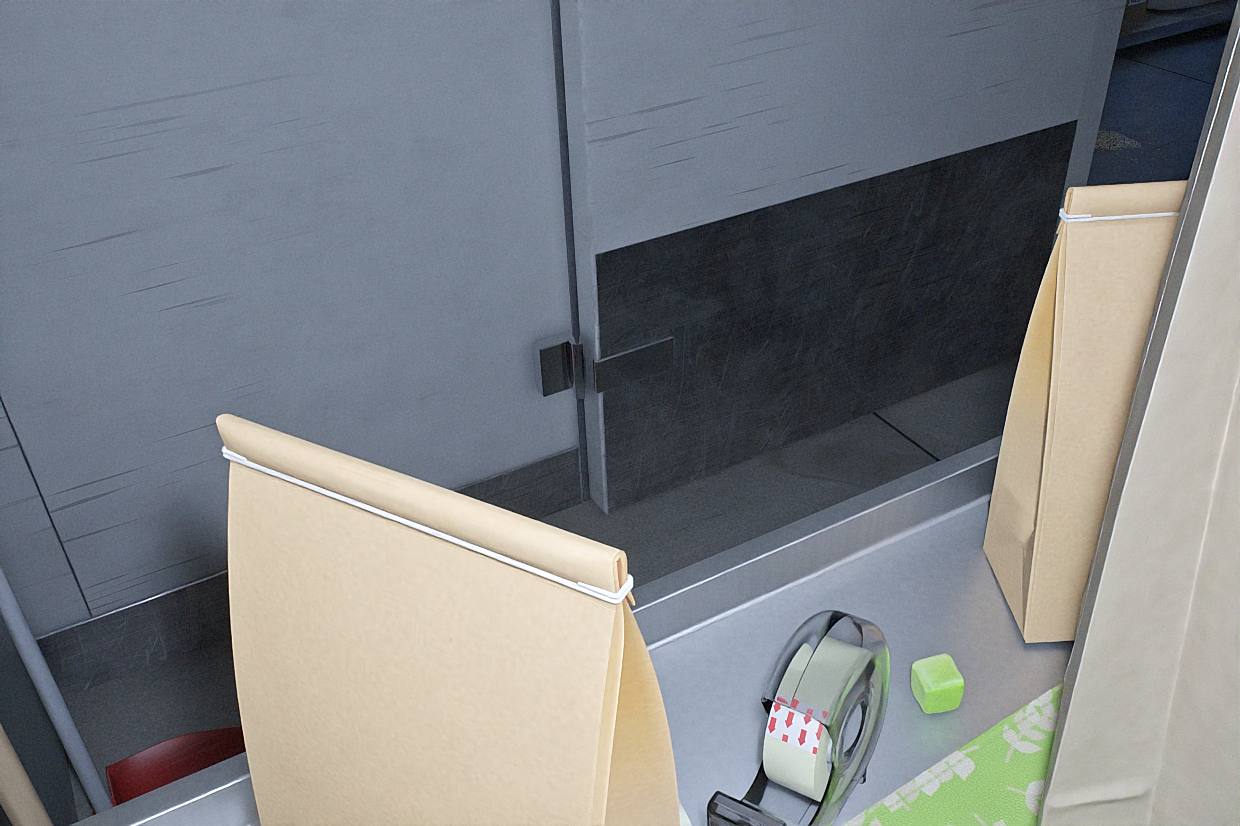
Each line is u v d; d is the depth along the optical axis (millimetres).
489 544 256
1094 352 418
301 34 1323
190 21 1256
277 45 1315
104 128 1266
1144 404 265
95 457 1452
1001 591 504
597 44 1438
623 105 1501
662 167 1582
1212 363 261
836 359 1964
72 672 1585
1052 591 462
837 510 516
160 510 1536
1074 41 1873
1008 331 2175
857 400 2048
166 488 1524
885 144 1774
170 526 1556
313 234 1451
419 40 1396
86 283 1339
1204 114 3345
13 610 1105
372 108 1409
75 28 1204
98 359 1391
